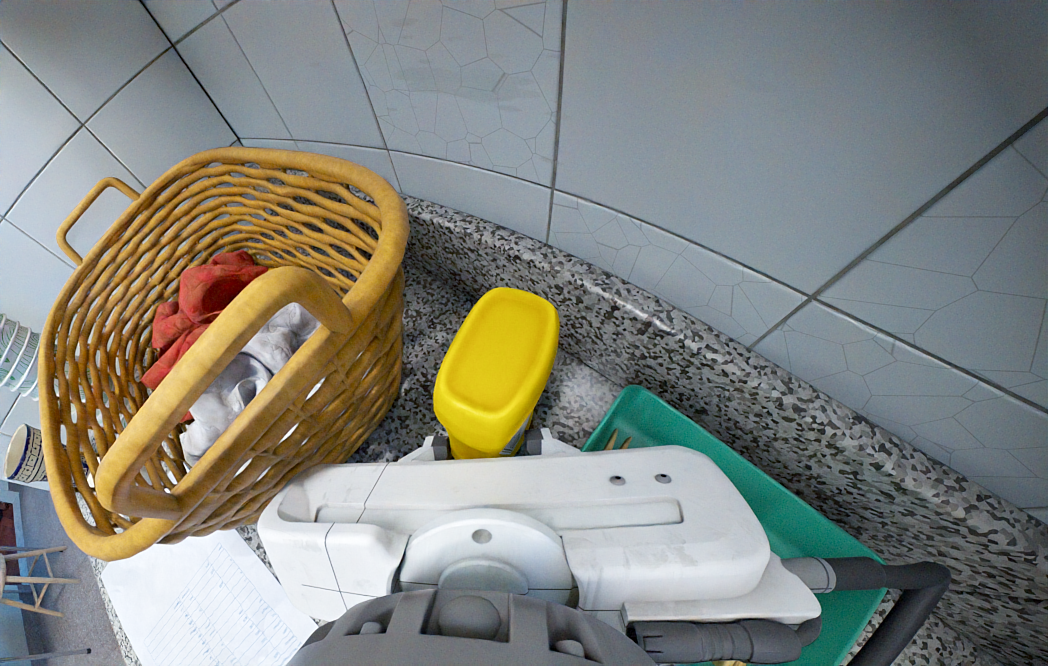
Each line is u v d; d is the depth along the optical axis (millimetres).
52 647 1585
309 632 251
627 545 80
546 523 104
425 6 121
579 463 124
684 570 66
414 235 283
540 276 203
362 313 136
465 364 132
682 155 98
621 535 84
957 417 60
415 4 122
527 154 162
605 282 171
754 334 122
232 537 314
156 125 338
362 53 173
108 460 93
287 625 261
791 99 57
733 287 118
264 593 278
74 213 311
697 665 133
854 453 87
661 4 64
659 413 173
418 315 318
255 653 262
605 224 159
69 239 359
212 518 180
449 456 205
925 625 81
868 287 69
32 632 1640
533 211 196
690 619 63
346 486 162
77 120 281
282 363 292
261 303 91
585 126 122
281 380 135
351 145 277
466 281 282
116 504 100
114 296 386
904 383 72
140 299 408
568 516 103
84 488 205
